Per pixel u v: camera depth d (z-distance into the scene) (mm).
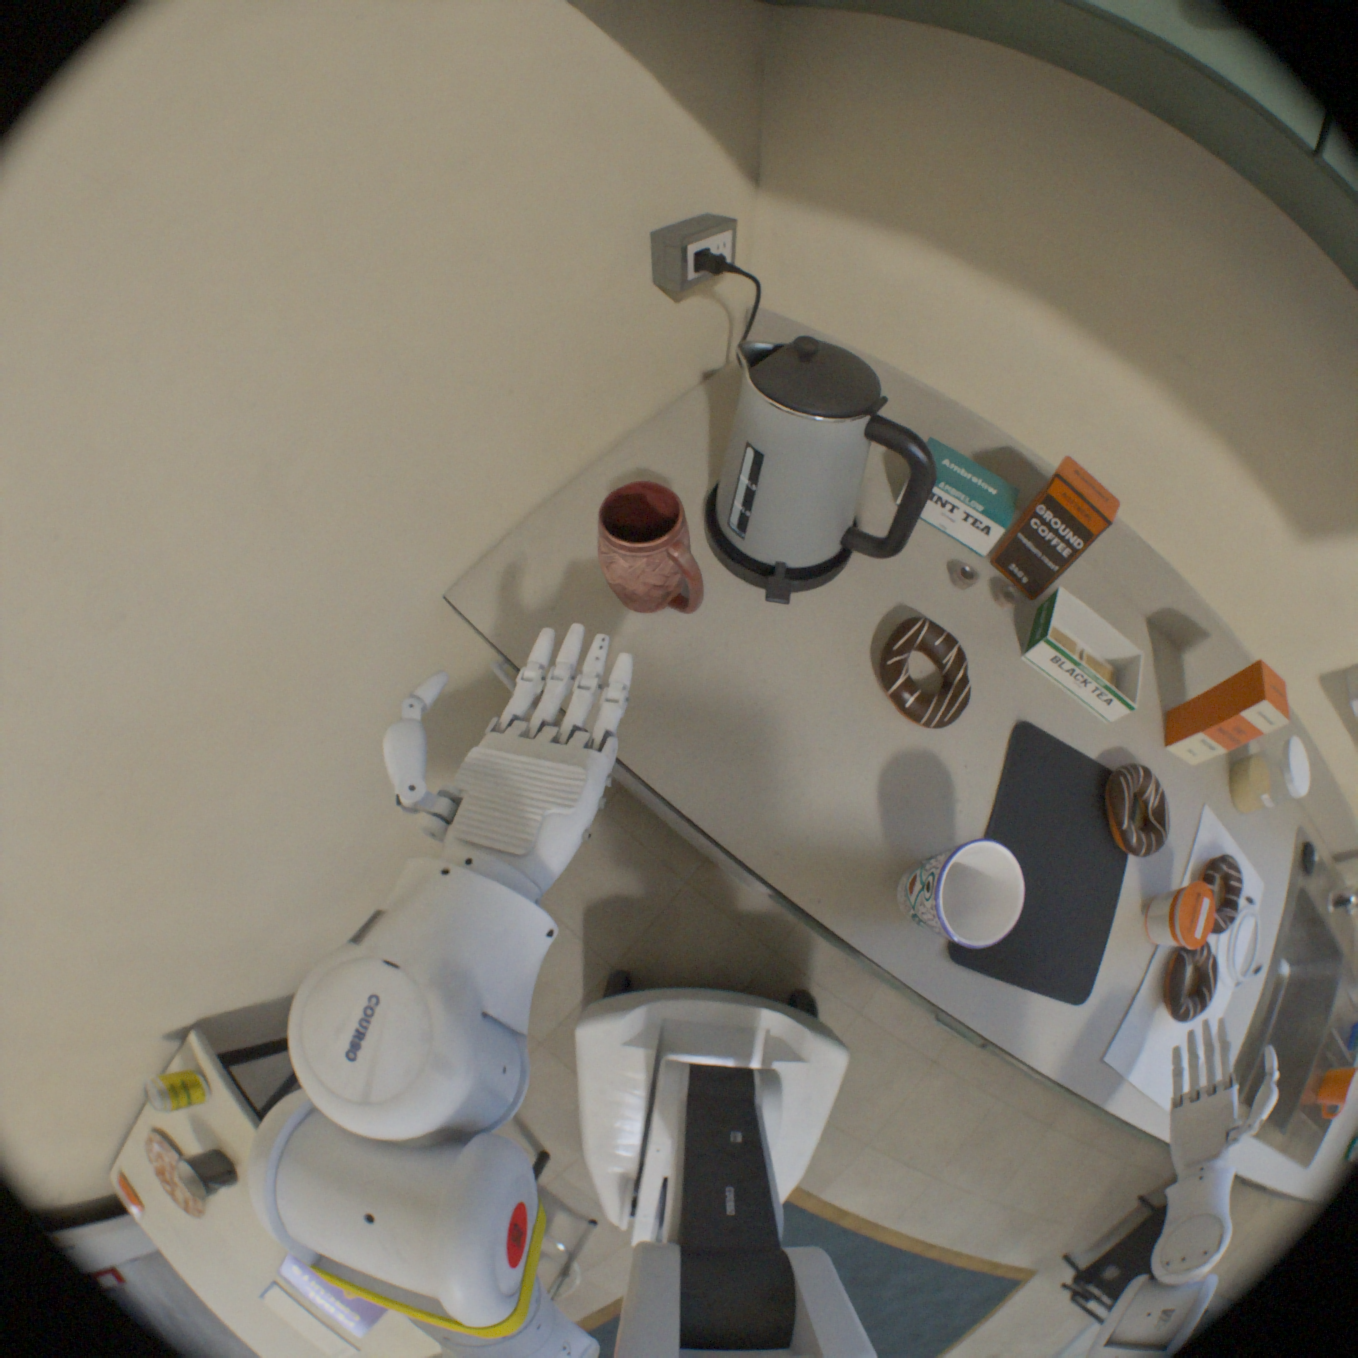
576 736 278
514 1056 168
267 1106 804
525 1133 925
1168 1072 256
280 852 517
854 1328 128
